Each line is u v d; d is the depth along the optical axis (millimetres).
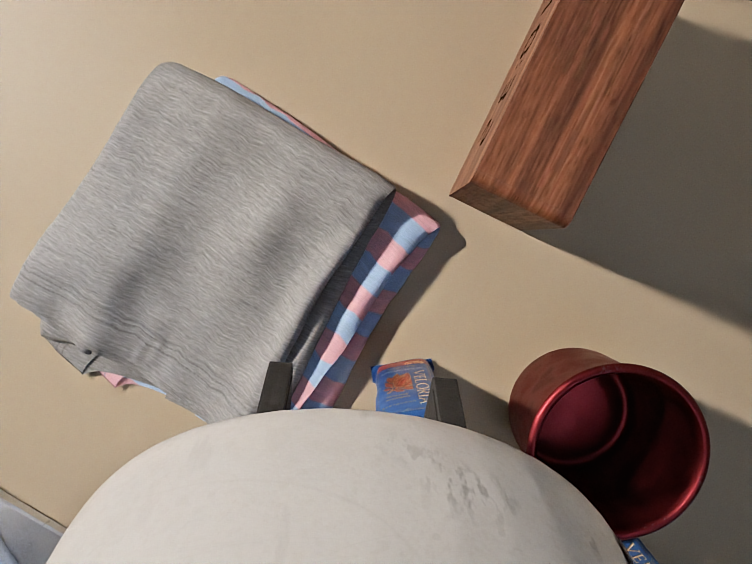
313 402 359
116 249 335
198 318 347
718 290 358
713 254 356
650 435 336
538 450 368
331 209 332
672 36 344
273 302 344
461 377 366
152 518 58
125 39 350
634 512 304
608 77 252
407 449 65
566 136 255
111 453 375
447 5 344
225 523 55
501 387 366
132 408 372
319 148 326
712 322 360
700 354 362
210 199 340
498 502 61
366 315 352
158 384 359
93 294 339
